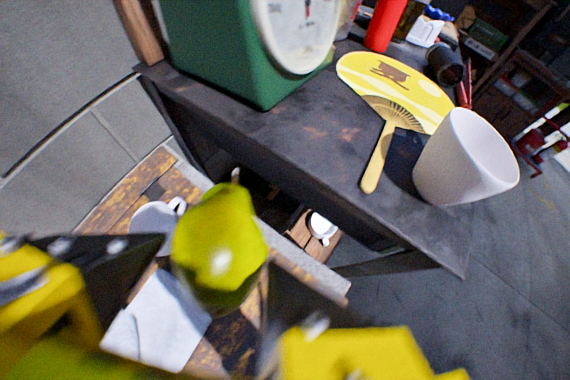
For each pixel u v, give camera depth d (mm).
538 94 1138
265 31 136
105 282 51
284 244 342
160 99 314
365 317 773
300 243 718
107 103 270
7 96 132
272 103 206
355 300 811
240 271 86
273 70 181
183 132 460
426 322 754
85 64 202
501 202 1158
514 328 698
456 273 141
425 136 224
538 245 983
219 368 229
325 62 259
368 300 812
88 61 203
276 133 200
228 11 126
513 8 891
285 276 86
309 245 717
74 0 141
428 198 170
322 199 318
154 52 249
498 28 1072
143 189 354
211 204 99
